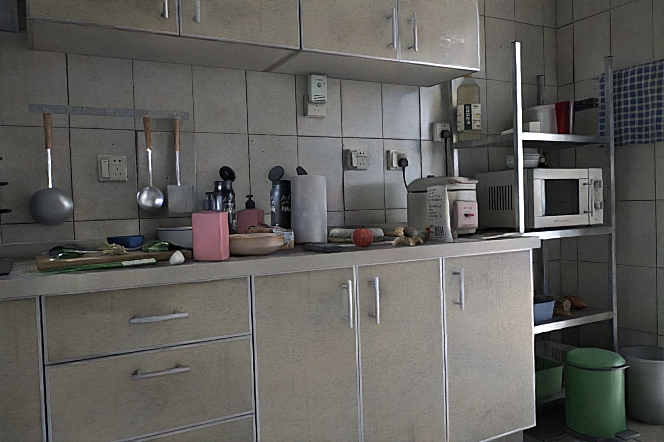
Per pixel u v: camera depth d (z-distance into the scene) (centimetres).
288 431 152.8
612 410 205.4
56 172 174.4
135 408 133.1
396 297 169.9
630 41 250.3
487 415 188.9
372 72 213.8
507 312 192.9
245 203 192.5
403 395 171.6
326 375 158.4
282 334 151.6
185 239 175.9
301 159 215.7
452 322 180.9
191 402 139.6
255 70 204.6
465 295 183.5
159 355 135.7
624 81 245.9
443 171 250.3
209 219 141.9
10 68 168.0
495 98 265.2
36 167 171.7
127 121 184.5
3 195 167.5
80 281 123.3
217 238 141.9
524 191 226.4
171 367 137.1
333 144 222.6
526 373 197.9
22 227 170.0
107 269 130.8
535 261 279.9
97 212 180.3
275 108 210.2
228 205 183.3
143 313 133.7
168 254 148.6
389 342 168.8
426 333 175.7
